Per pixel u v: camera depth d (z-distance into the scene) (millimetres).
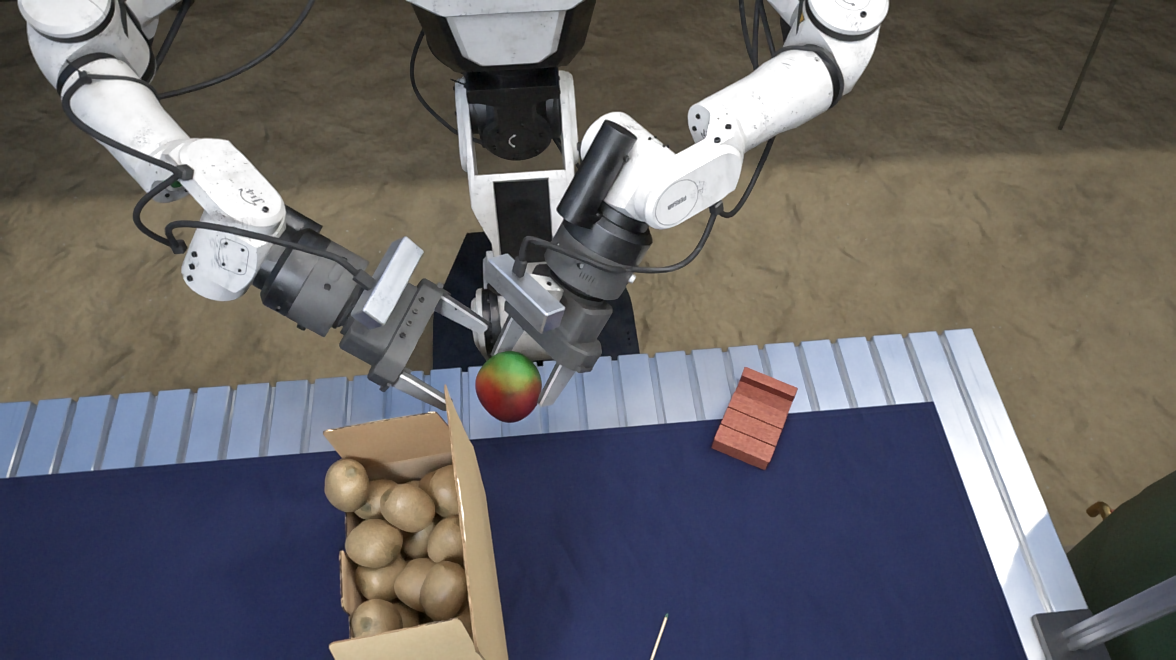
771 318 2072
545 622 864
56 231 2204
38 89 2508
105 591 878
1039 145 2414
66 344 2012
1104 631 786
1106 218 2267
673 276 2138
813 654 849
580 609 872
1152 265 2175
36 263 2143
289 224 826
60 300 2082
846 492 947
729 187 781
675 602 877
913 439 984
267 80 2538
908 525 926
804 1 813
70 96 720
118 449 968
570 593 881
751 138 792
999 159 2381
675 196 747
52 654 842
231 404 1016
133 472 952
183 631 856
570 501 938
